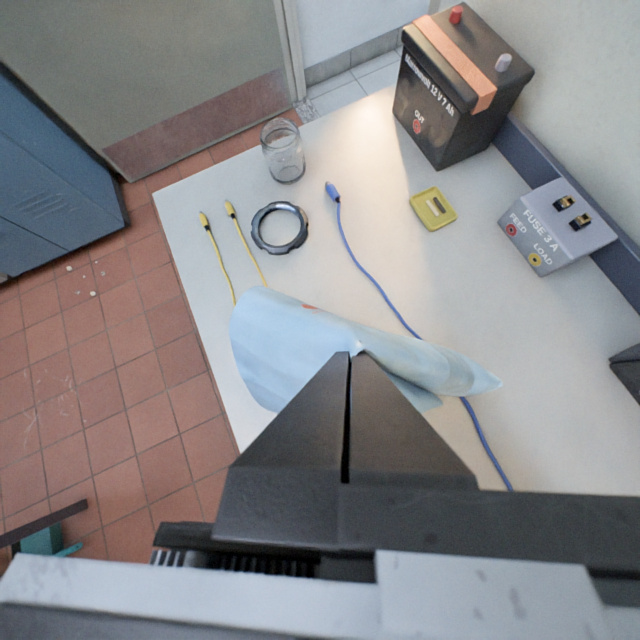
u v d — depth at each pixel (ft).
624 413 1.179
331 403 0.237
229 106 4.720
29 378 4.315
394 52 5.401
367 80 5.277
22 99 3.531
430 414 1.249
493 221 1.466
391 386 0.274
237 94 4.612
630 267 1.223
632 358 1.137
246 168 1.712
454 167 1.575
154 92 4.095
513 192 1.499
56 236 4.220
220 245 1.585
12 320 4.619
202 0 3.492
